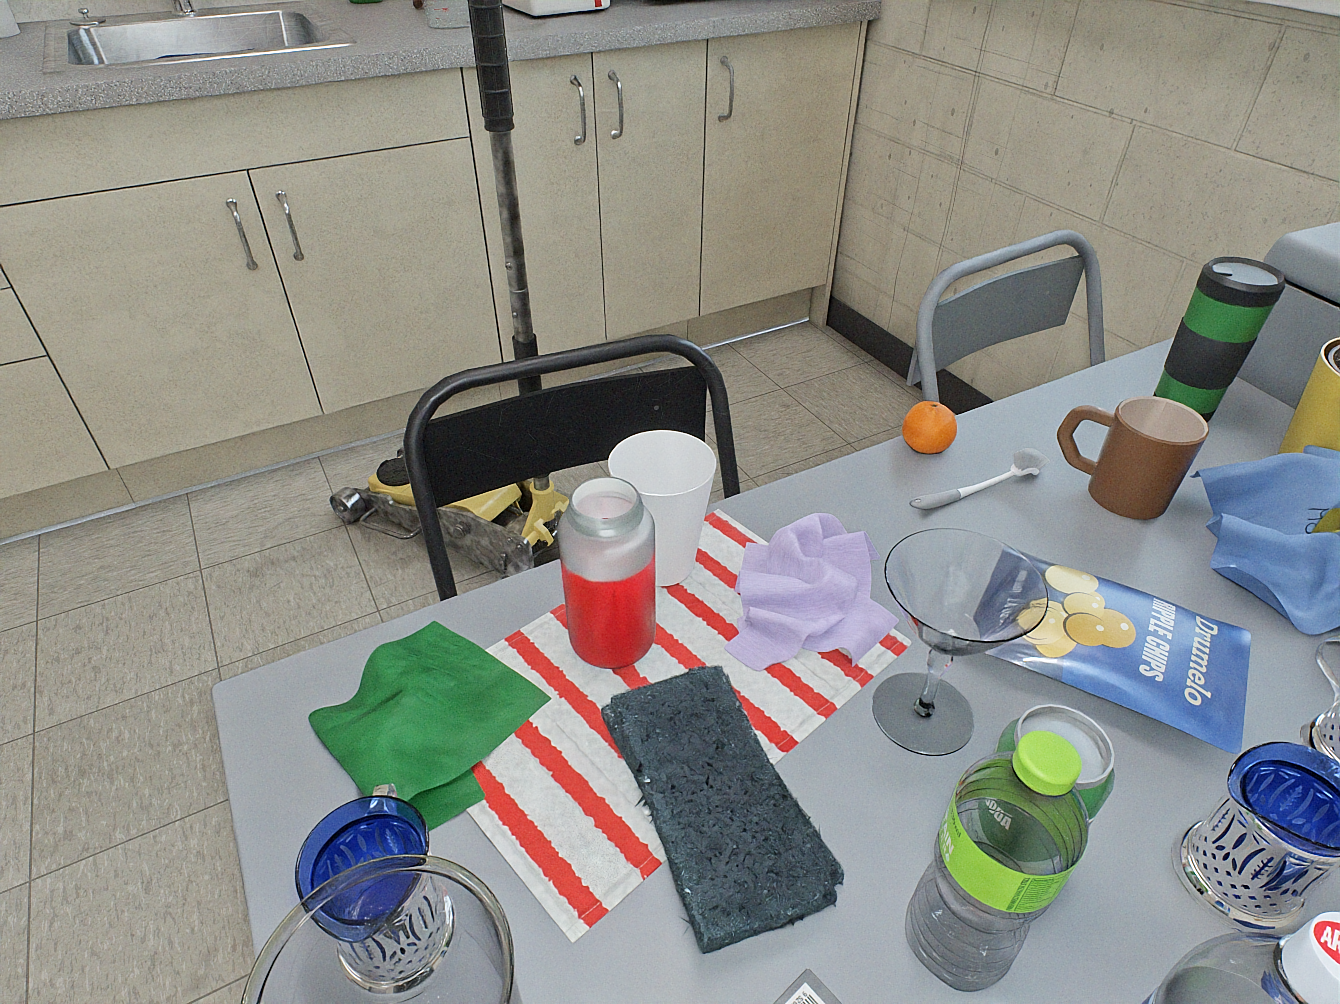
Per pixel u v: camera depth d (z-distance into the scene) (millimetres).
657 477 756
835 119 2246
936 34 1973
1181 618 676
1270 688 676
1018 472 869
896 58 2101
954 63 1953
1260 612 739
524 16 1879
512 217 1306
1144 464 792
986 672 686
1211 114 1504
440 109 1747
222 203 1649
